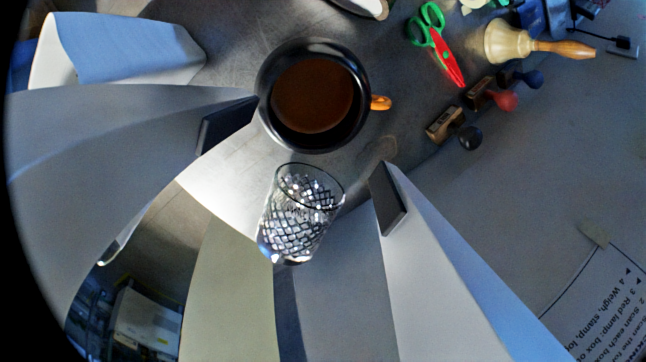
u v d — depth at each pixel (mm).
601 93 195
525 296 110
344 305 185
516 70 278
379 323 154
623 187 104
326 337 157
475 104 269
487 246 169
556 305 85
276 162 225
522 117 270
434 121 280
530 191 184
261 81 138
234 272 506
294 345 154
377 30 205
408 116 263
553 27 285
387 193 61
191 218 1083
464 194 233
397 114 256
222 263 564
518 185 199
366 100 165
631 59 174
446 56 235
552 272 110
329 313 182
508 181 211
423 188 274
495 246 164
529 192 184
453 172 269
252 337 297
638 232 64
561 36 336
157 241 1026
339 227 289
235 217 234
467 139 222
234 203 226
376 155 270
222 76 169
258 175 223
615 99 169
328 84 200
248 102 57
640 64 151
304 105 200
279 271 261
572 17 309
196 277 548
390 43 215
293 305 204
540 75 230
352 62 151
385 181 67
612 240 84
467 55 257
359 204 297
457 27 234
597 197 124
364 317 165
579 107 211
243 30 160
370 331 150
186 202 1031
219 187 210
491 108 325
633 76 157
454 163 280
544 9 281
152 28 85
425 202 56
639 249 54
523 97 300
